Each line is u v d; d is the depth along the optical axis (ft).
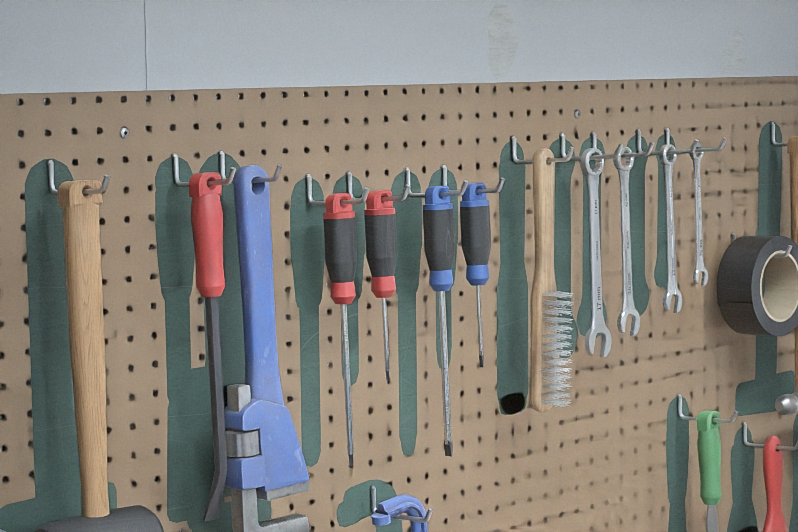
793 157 7.142
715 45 7.114
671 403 6.947
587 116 6.494
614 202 6.631
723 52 7.151
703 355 7.065
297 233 5.598
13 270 4.916
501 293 6.249
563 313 6.121
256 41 5.541
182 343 5.324
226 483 5.279
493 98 6.154
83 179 5.049
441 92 6.011
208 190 5.134
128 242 5.168
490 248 5.931
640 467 6.845
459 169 6.095
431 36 6.049
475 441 6.213
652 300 6.823
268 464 5.288
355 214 5.757
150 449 5.273
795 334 7.207
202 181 5.119
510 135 6.225
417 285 5.969
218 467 5.203
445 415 5.844
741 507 7.310
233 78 5.485
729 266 6.953
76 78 5.107
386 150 5.831
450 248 5.781
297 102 5.562
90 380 4.877
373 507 5.883
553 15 6.455
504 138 6.206
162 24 5.292
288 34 5.625
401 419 5.962
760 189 7.245
